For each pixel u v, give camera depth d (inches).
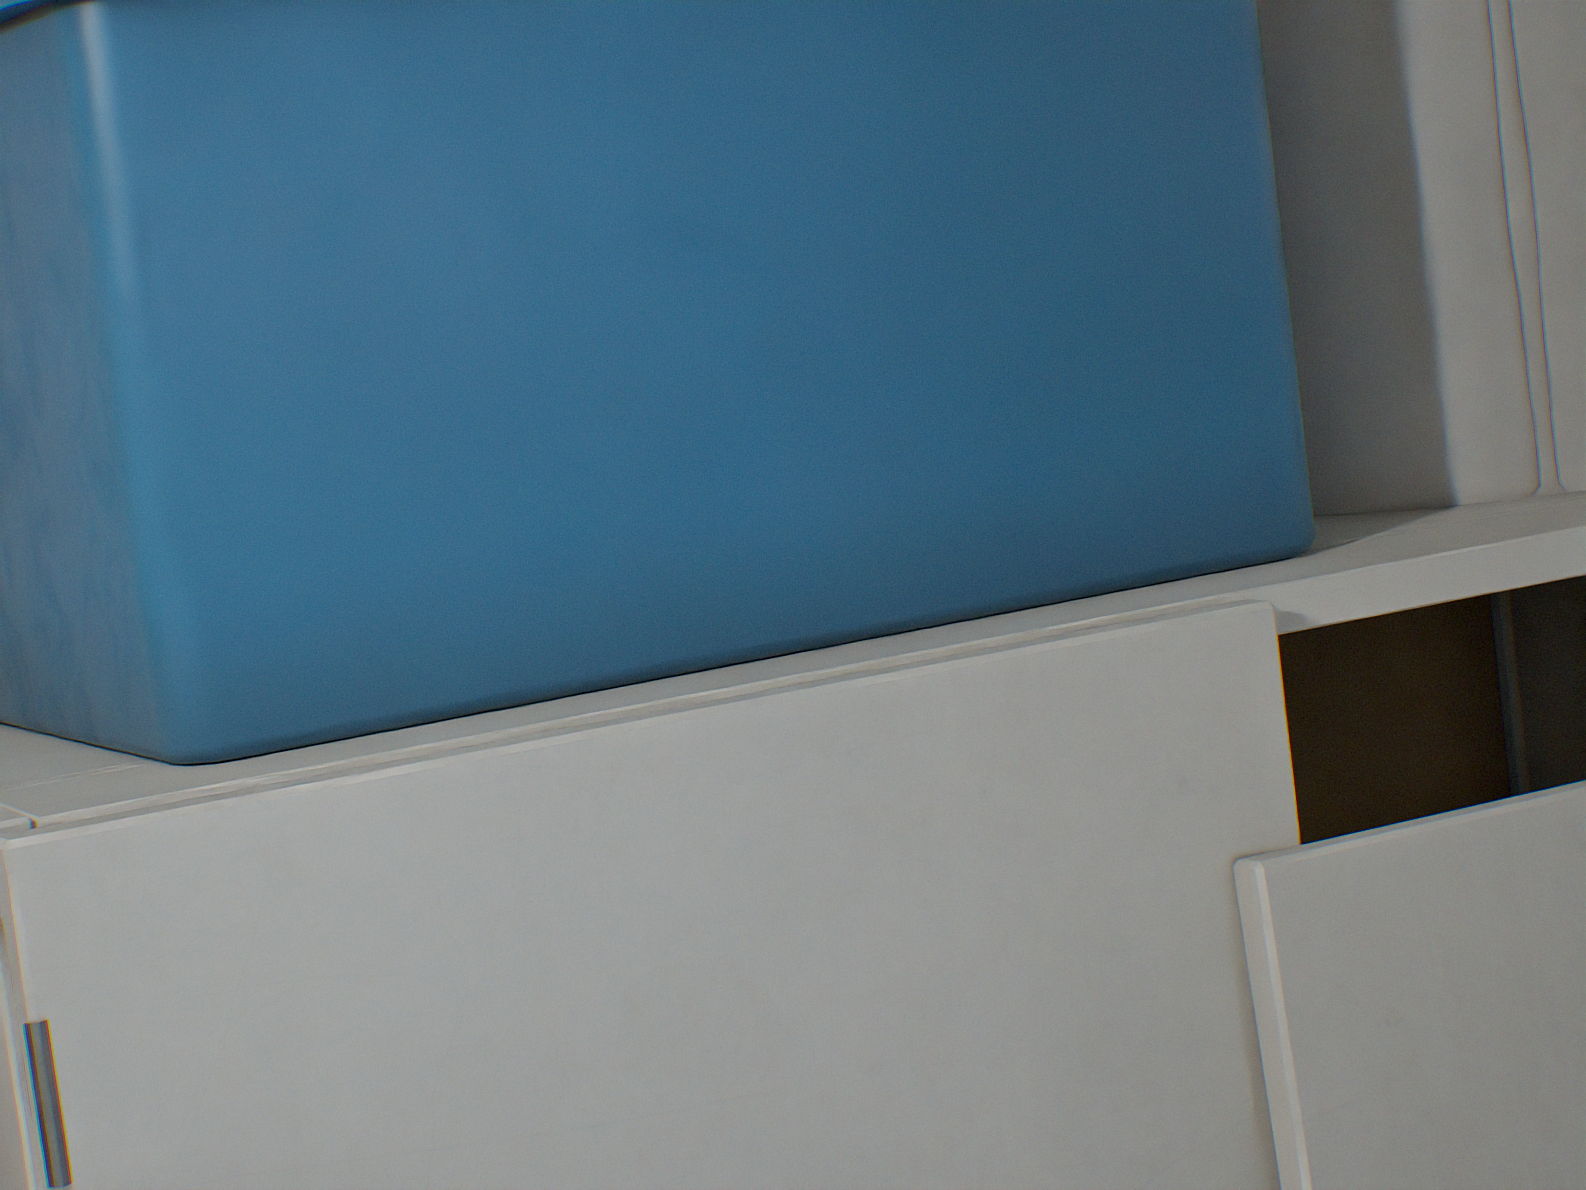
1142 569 44.66
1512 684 63.61
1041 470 43.90
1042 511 43.93
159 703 39.09
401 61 39.72
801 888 40.01
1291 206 50.34
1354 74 49.56
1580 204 49.45
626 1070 39.12
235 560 38.99
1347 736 62.45
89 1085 36.41
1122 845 41.89
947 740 40.78
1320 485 50.79
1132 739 41.90
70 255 39.22
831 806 40.14
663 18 41.24
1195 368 44.94
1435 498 50.00
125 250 38.38
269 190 39.03
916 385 43.01
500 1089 38.46
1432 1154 43.00
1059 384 43.98
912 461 43.02
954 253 43.20
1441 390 49.78
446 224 40.04
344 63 39.40
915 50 42.85
